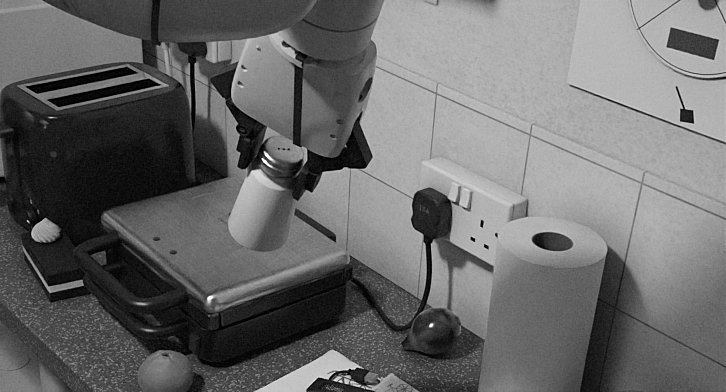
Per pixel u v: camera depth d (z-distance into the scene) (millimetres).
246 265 1235
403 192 1348
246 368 1235
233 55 1552
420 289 1383
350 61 756
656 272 1078
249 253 1260
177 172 1520
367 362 1260
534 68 1130
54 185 1404
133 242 1283
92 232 1460
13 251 1437
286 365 1245
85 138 1394
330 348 1281
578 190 1123
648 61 1013
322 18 706
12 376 1836
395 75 1291
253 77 795
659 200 1048
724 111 969
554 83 1115
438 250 1330
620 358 1152
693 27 963
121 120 1421
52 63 1572
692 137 1008
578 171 1116
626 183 1073
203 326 1195
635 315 1117
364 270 1449
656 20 989
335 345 1287
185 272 1215
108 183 1444
